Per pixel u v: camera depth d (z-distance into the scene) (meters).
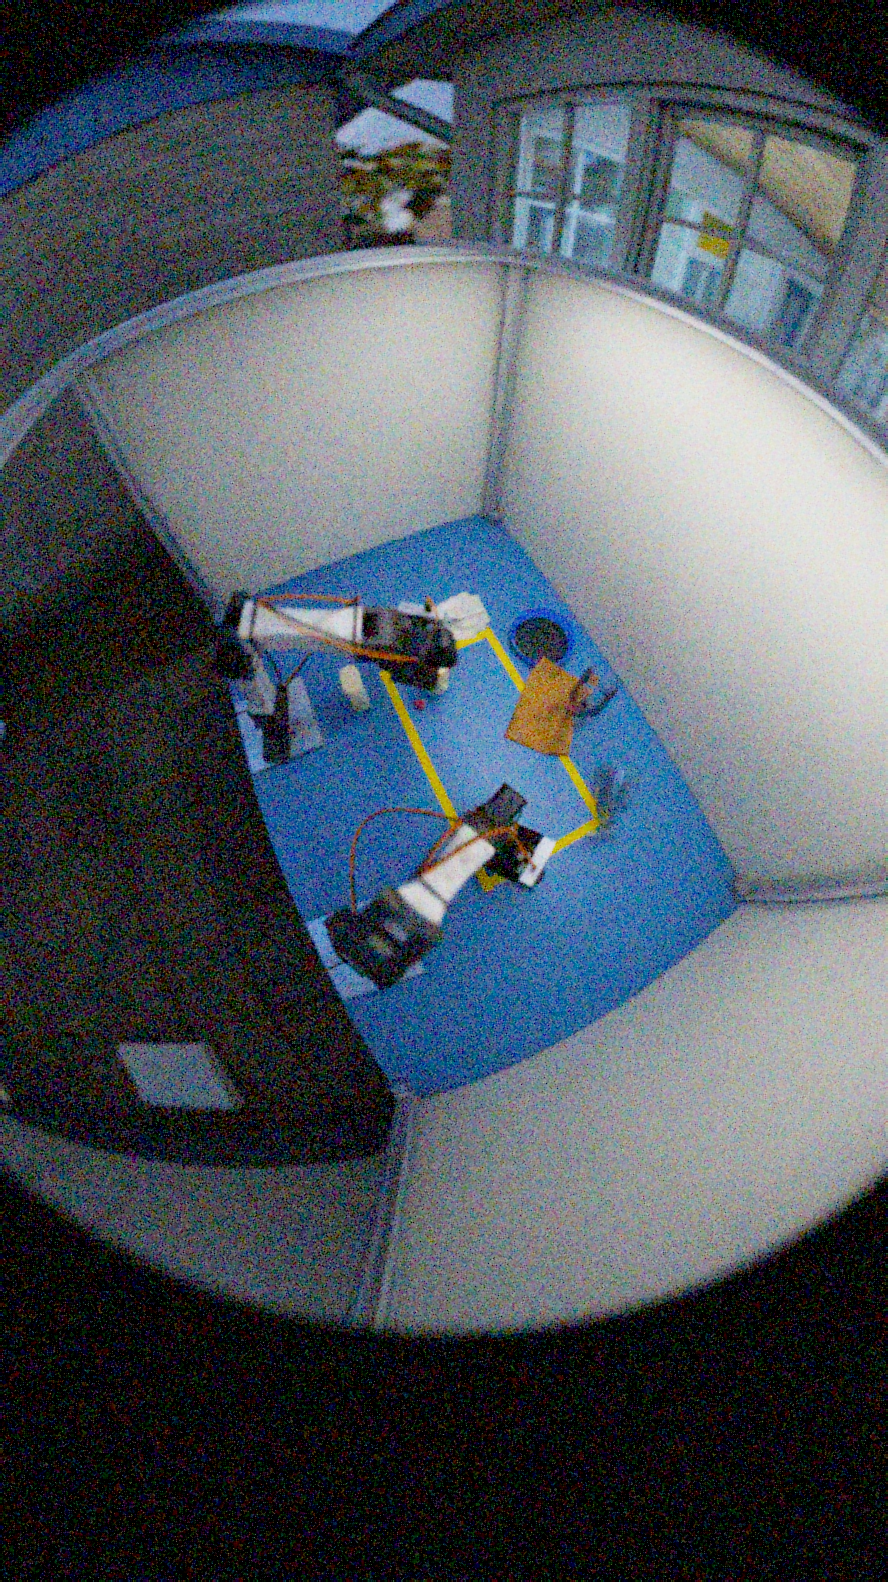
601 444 0.716
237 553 0.977
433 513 1.214
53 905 1.121
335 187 0.954
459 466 1.095
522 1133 0.304
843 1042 0.134
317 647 0.568
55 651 1.893
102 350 0.372
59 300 0.682
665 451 0.578
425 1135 0.355
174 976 1.096
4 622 1.697
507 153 0.458
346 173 1.455
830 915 0.390
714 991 0.452
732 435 0.439
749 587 0.532
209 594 0.988
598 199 0.434
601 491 0.786
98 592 2.135
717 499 0.524
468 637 1.058
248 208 0.875
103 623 1.994
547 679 0.996
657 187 0.316
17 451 1.094
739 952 0.516
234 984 1.129
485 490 1.205
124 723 1.681
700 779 0.805
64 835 1.334
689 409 0.486
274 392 0.675
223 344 0.530
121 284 0.854
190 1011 1.019
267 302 0.501
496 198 0.606
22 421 0.235
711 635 0.654
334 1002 1.140
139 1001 0.983
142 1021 0.927
